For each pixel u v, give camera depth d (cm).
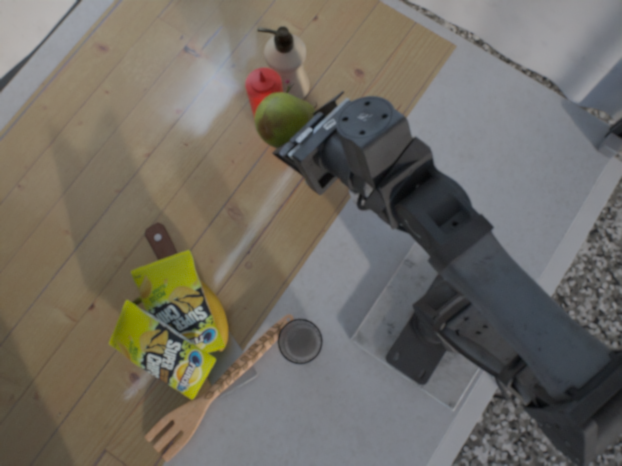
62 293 89.1
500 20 91.9
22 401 85.3
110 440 83.9
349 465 82.9
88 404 85.1
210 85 97.3
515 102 96.3
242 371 84.4
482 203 92.1
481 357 63.4
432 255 52.0
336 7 100.7
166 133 95.3
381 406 84.9
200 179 93.4
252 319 88.0
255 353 84.7
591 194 92.6
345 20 100.1
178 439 83.9
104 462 83.2
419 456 83.2
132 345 80.1
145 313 79.0
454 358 85.3
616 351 49.9
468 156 94.0
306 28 99.8
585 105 95.6
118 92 97.2
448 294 73.4
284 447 83.6
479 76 97.4
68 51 99.2
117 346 82.9
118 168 93.9
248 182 93.2
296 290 89.0
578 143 94.4
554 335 47.2
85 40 99.6
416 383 84.5
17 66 111.4
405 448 83.4
